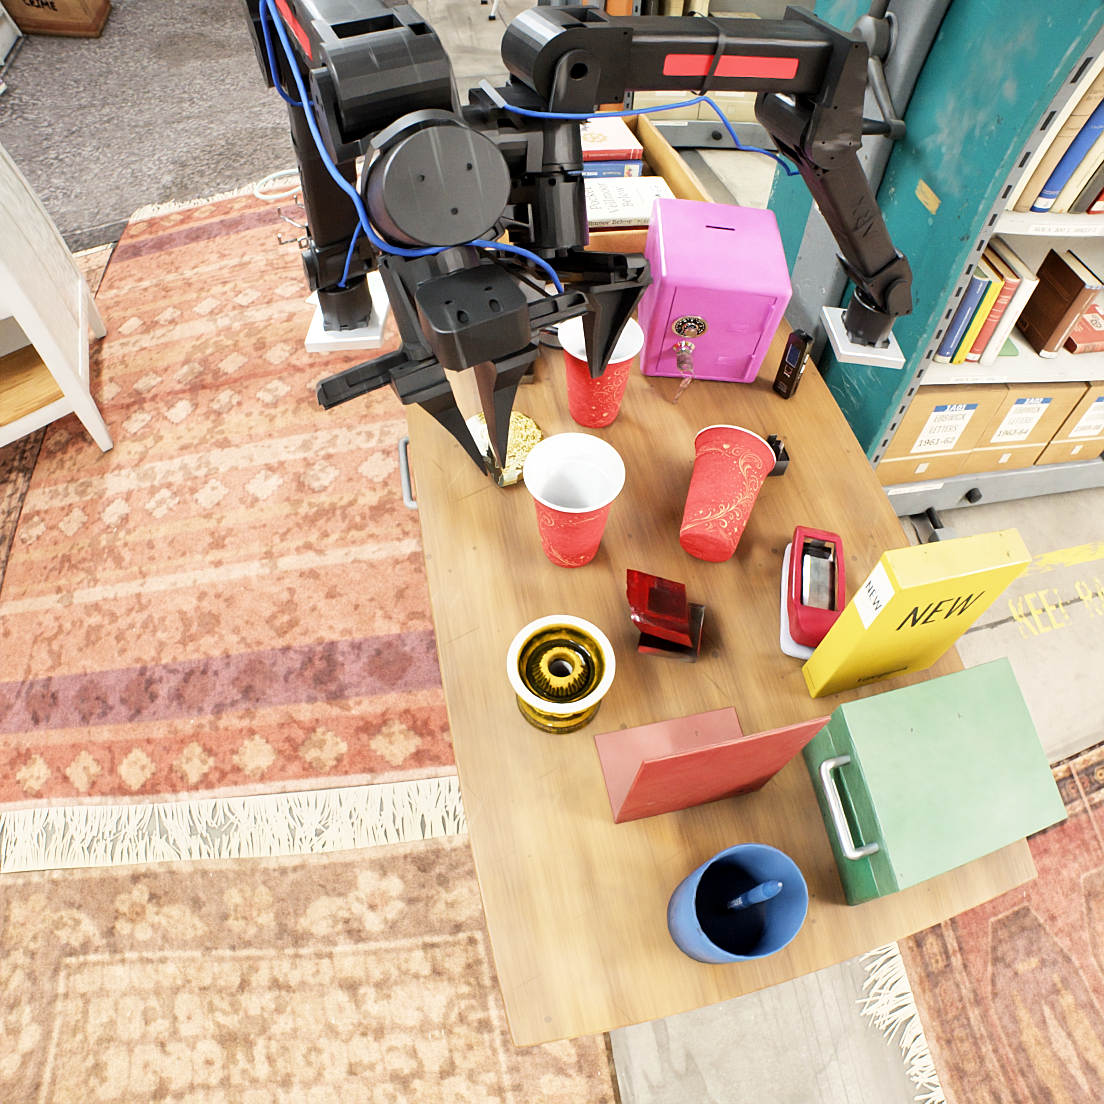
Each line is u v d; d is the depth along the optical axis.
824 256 1.274
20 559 1.531
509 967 0.501
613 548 0.684
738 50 0.424
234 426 1.745
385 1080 1.044
